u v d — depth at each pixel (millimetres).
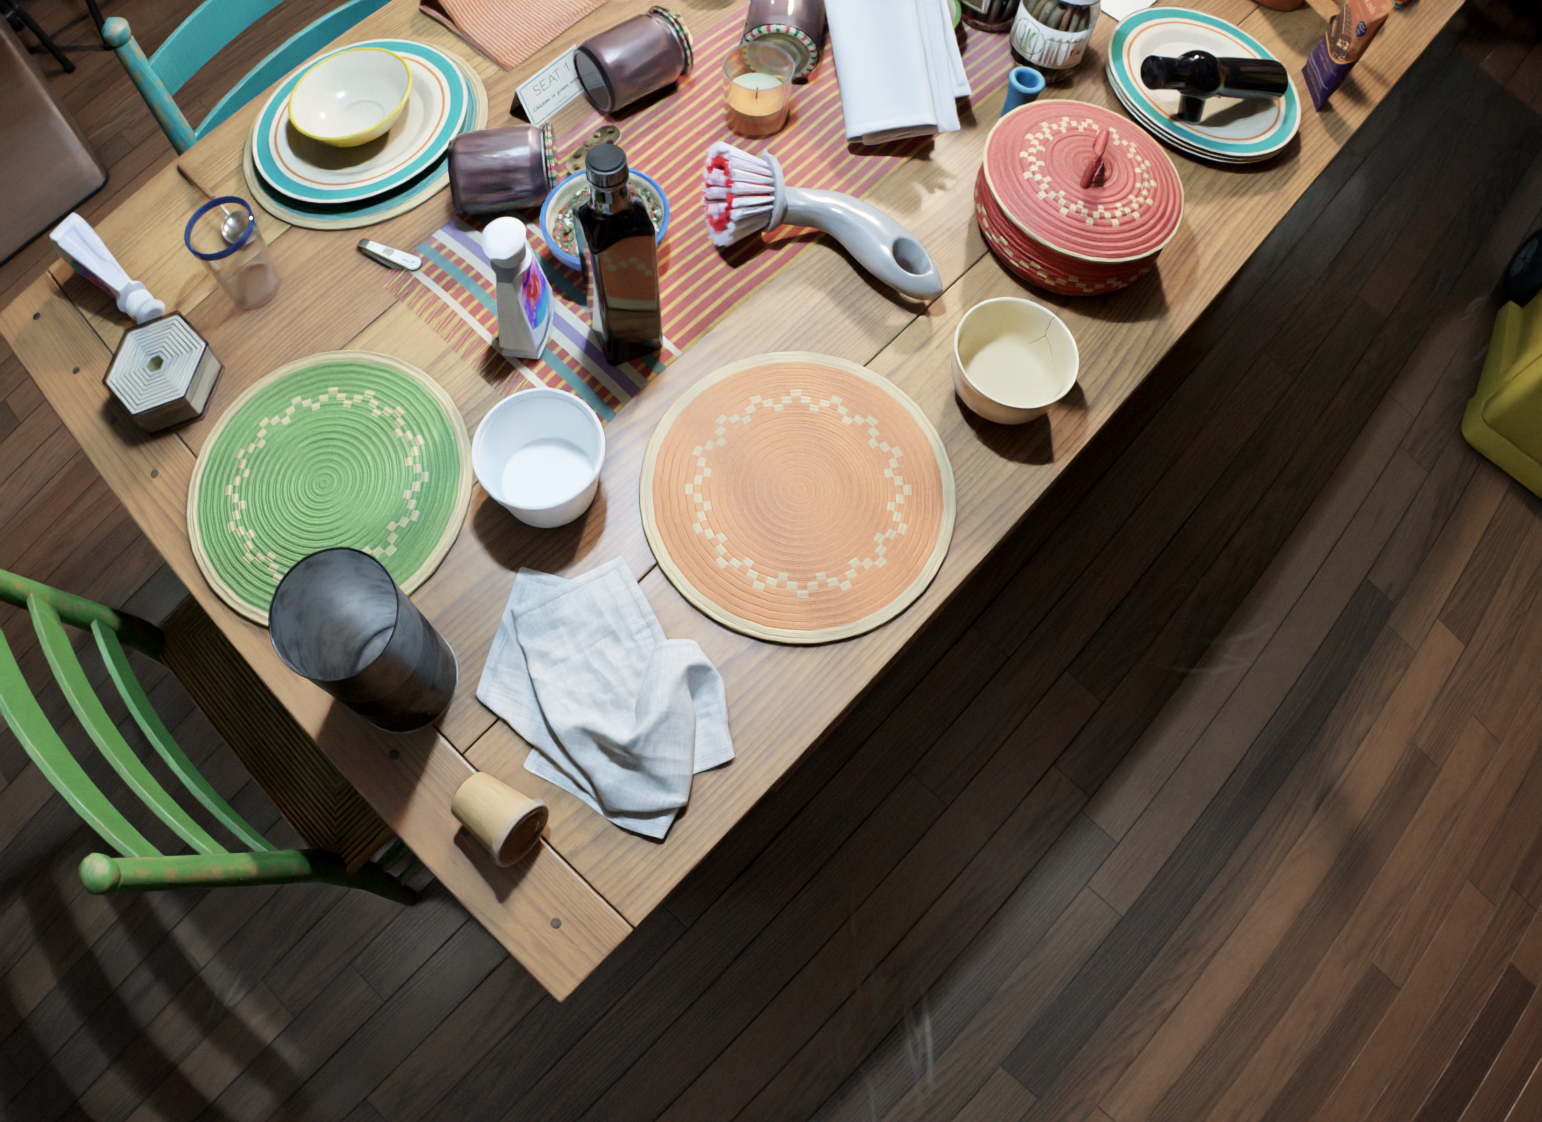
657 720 881
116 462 986
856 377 1034
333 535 964
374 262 1065
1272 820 1671
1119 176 1004
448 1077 1504
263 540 960
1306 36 1244
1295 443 1890
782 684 945
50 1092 1445
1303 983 1587
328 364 1019
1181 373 1923
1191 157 1155
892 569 976
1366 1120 1515
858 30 1070
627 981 1563
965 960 1590
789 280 1072
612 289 906
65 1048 1470
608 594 957
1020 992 1577
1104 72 1191
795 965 1580
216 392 1013
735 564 970
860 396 1027
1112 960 1595
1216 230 1122
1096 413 1040
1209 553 1812
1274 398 1918
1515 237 2100
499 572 966
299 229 1077
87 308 1042
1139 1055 1549
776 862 1627
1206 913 1621
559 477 987
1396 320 1996
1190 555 1810
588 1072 1518
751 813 1649
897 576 973
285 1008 1521
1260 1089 1532
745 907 1605
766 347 1047
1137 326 1075
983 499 1006
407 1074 1502
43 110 1723
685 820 905
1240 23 1248
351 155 1097
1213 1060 1547
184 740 1642
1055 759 1692
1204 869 1643
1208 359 1936
